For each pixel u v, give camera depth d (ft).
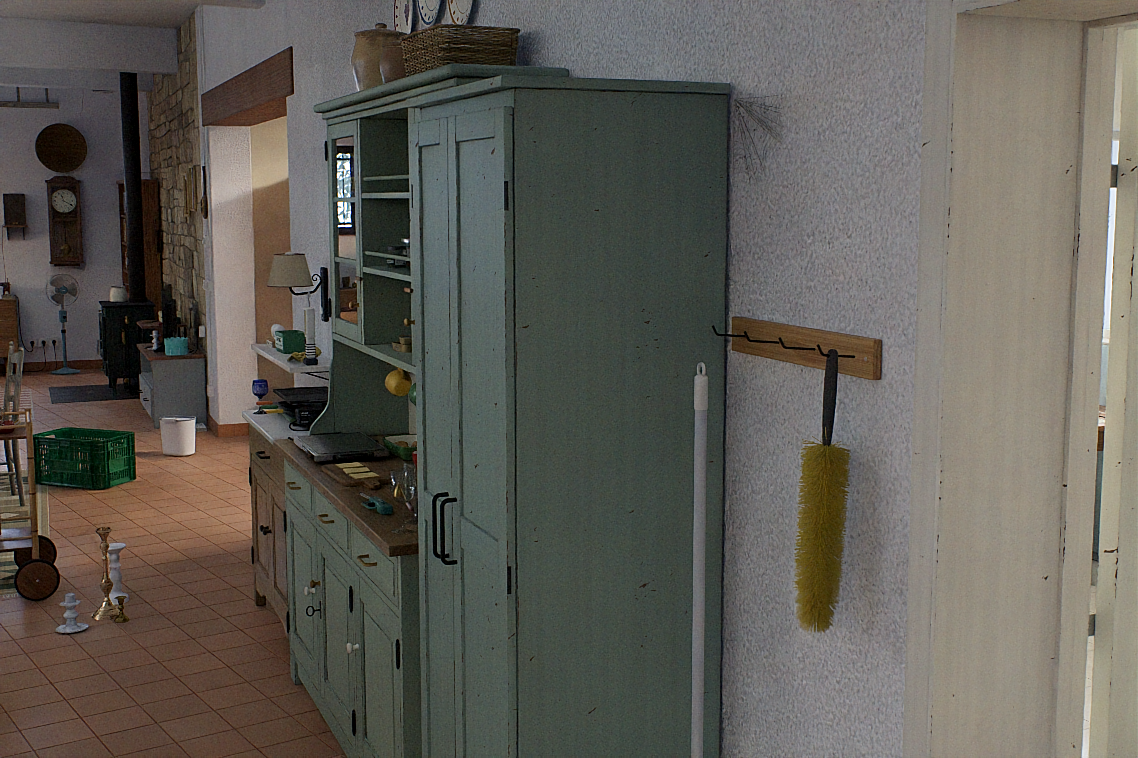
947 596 7.146
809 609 7.683
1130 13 6.738
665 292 8.882
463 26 11.833
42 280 45.393
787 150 8.320
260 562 18.917
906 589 7.416
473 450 9.294
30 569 19.494
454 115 9.449
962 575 7.168
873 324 7.577
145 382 35.386
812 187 8.082
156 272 43.639
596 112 8.543
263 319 34.414
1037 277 7.127
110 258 46.145
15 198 44.165
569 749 9.007
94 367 46.330
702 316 9.009
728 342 9.133
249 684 16.229
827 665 8.195
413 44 12.833
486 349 8.927
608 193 8.641
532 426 8.628
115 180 45.911
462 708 9.759
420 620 10.688
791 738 8.630
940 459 7.027
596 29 10.896
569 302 8.626
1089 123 7.090
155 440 32.569
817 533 7.642
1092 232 7.184
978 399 7.071
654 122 8.707
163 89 41.105
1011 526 7.258
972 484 7.122
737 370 9.038
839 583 8.028
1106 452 7.596
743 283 8.905
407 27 15.826
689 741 9.363
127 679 16.403
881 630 7.654
